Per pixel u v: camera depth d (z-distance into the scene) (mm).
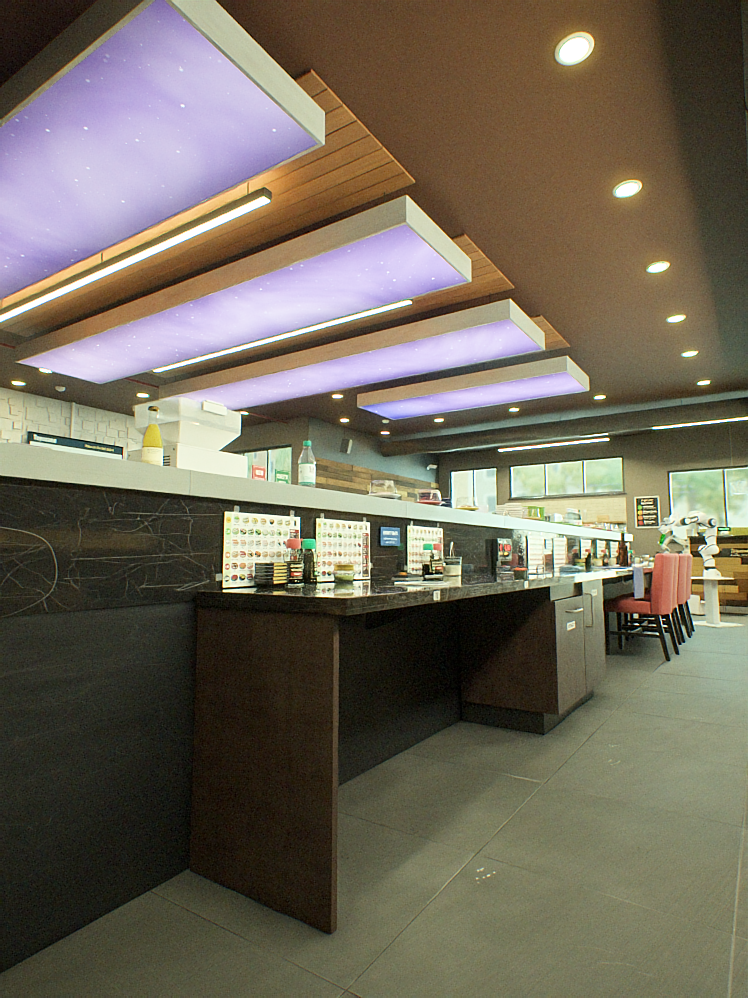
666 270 4526
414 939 1271
